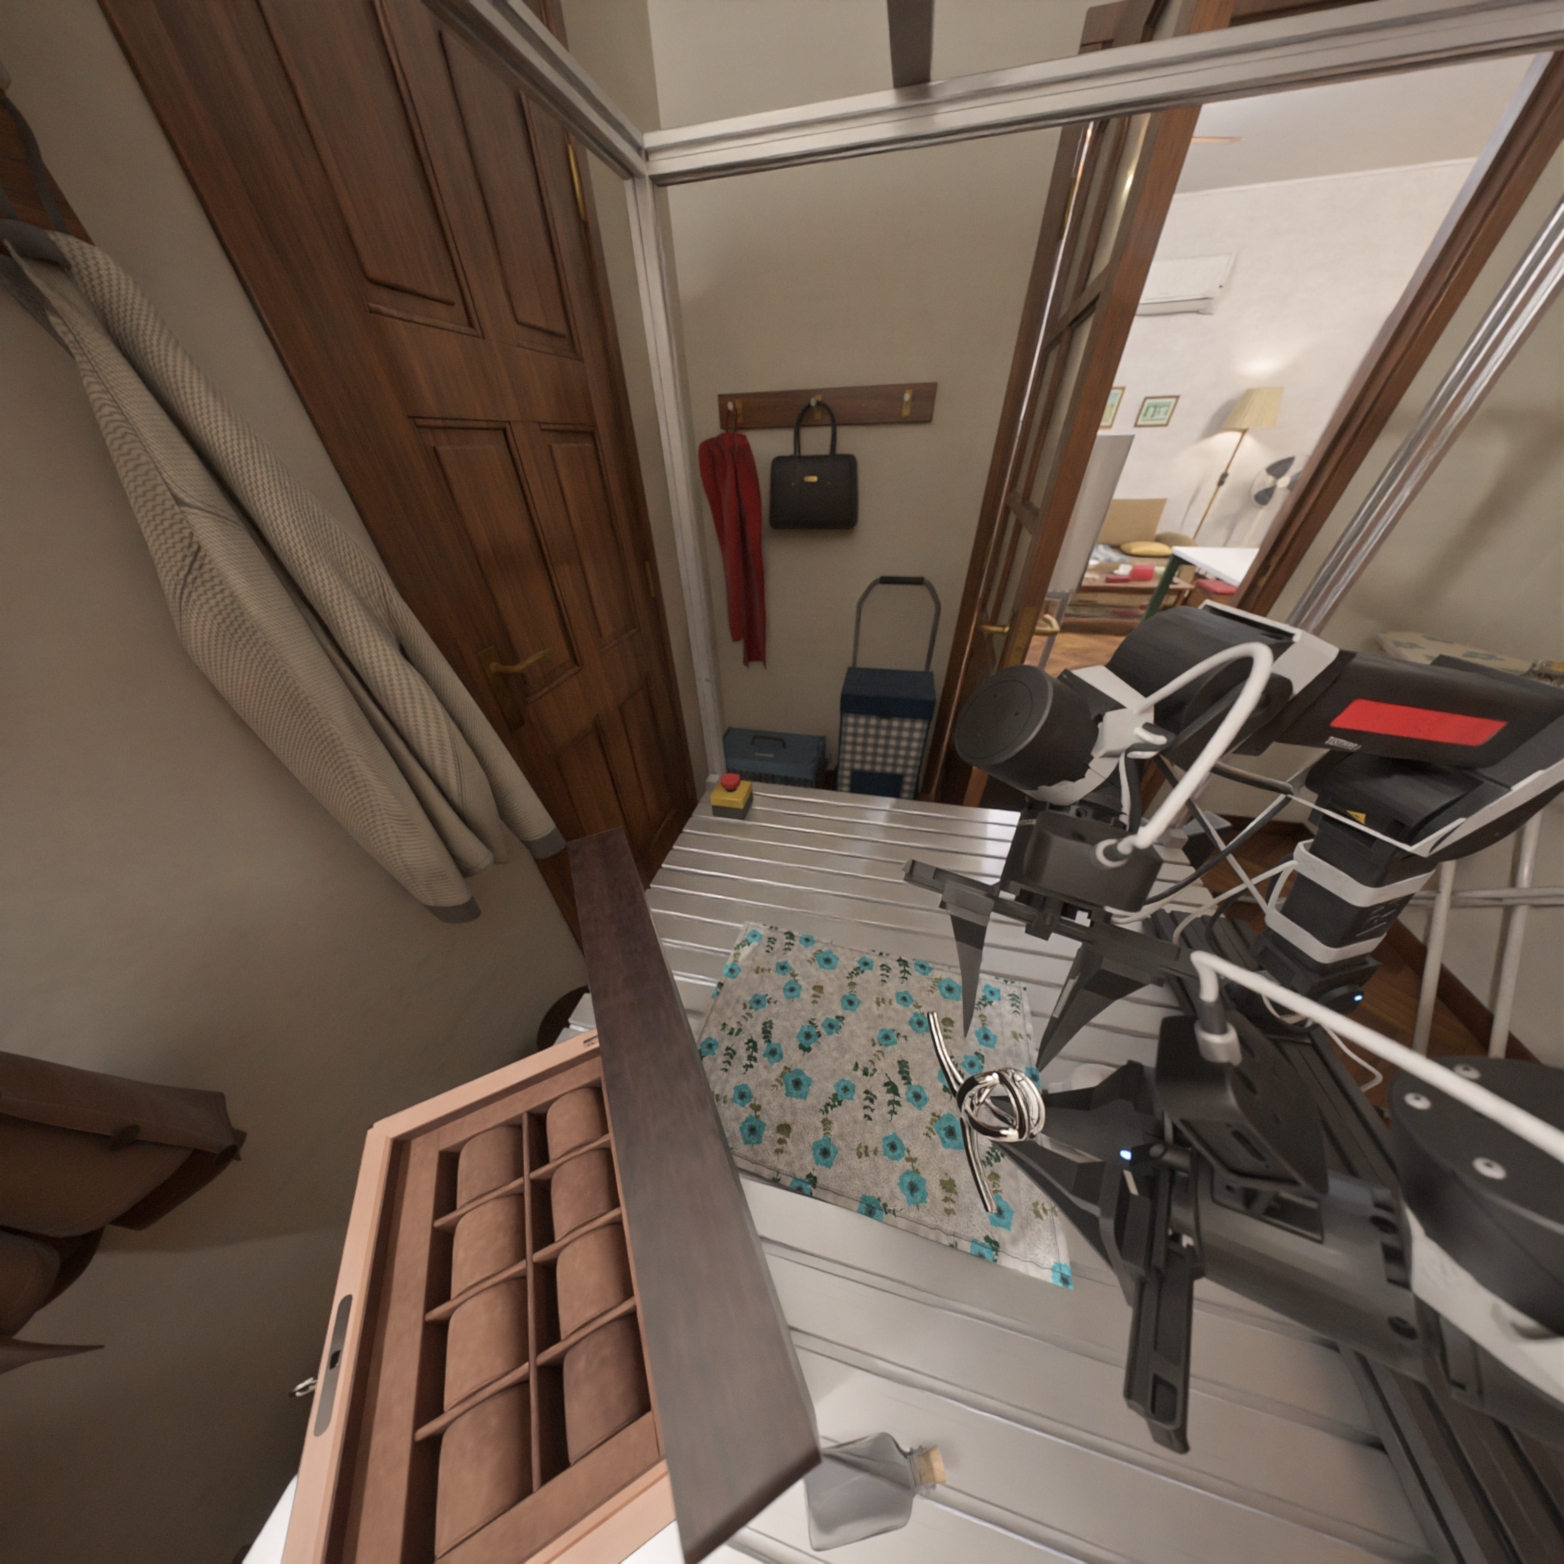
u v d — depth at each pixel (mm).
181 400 419
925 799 2205
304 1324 720
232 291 506
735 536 1612
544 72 371
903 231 1198
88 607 443
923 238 1197
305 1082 677
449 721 640
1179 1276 192
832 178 1172
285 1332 695
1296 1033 539
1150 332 3933
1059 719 233
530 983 1128
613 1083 228
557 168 899
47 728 430
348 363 617
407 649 612
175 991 534
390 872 684
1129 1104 232
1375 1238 164
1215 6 516
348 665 592
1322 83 406
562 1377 374
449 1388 340
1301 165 3158
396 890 773
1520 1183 125
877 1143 500
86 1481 516
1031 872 211
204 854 543
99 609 449
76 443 425
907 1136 504
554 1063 494
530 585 974
